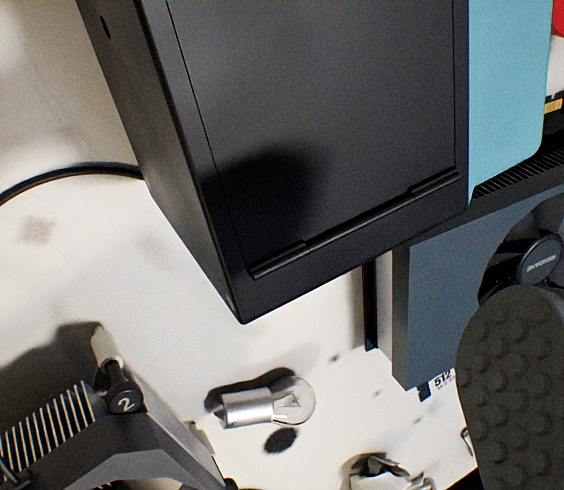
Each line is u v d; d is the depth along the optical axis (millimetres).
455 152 128
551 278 271
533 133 139
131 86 118
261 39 94
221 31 90
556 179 235
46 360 202
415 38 108
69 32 153
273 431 286
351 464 338
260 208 111
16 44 149
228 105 97
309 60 100
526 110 134
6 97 154
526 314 76
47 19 149
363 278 258
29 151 164
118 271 198
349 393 300
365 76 107
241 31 92
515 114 132
